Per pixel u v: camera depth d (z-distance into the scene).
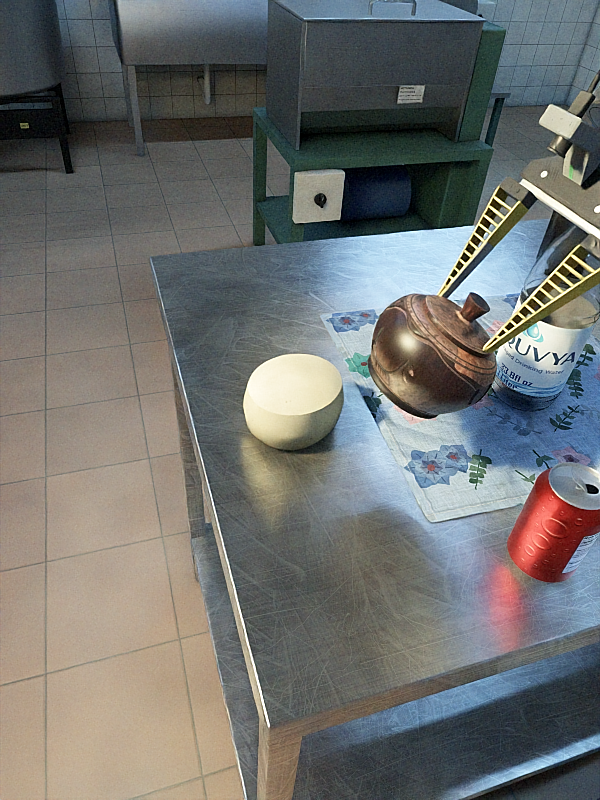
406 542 0.593
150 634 1.434
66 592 1.502
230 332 0.839
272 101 2.345
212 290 0.917
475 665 0.510
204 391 0.743
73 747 1.245
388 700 0.501
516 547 0.564
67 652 1.391
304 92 2.047
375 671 0.496
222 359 0.792
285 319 0.870
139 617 1.464
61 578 1.530
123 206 3.145
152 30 3.265
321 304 0.905
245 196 3.326
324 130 2.255
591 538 0.515
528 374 0.700
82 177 3.391
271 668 0.493
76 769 1.216
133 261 2.731
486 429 0.719
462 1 3.560
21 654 1.381
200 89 4.158
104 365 2.170
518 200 0.557
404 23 1.997
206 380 0.759
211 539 1.408
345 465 0.665
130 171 3.493
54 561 1.565
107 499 1.724
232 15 3.332
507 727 1.134
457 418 0.731
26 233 2.868
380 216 2.606
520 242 1.098
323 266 0.991
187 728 1.285
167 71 4.025
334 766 1.068
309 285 0.944
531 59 4.732
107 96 4.016
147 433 1.929
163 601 1.499
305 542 0.586
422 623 0.530
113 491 1.747
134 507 1.709
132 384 2.102
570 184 0.514
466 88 2.208
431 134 2.393
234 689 1.157
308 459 0.668
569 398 0.771
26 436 1.889
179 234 2.950
